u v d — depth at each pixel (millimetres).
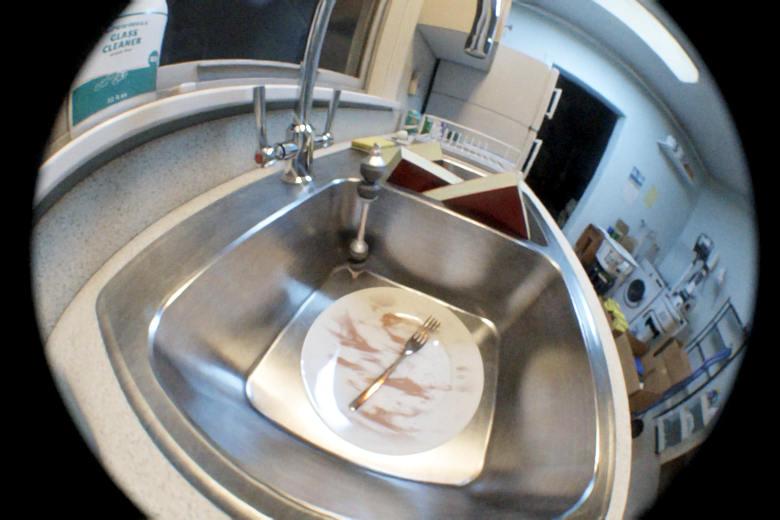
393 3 350
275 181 258
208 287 135
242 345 192
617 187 1376
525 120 917
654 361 492
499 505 71
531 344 255
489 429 213
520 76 767
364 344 289
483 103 954
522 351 266
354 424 190
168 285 100
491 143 1081
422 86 903
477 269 337
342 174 318
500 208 286
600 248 1425
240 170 255
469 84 912
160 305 86
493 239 301
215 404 98
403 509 64
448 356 300
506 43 1094
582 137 4267
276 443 110
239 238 162
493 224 307
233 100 162
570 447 88
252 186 234
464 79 902
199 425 51
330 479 87
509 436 175
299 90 187
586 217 1744
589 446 70
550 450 106
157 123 85
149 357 58
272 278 227
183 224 149
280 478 55
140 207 112
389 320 332
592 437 75
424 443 181
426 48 673
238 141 224
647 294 1250
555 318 231
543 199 5143
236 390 165
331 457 152
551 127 4993
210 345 141
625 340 638
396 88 618
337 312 307
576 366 152
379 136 681
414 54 611
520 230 299
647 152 938
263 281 211
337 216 335
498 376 285
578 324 182
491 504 76
